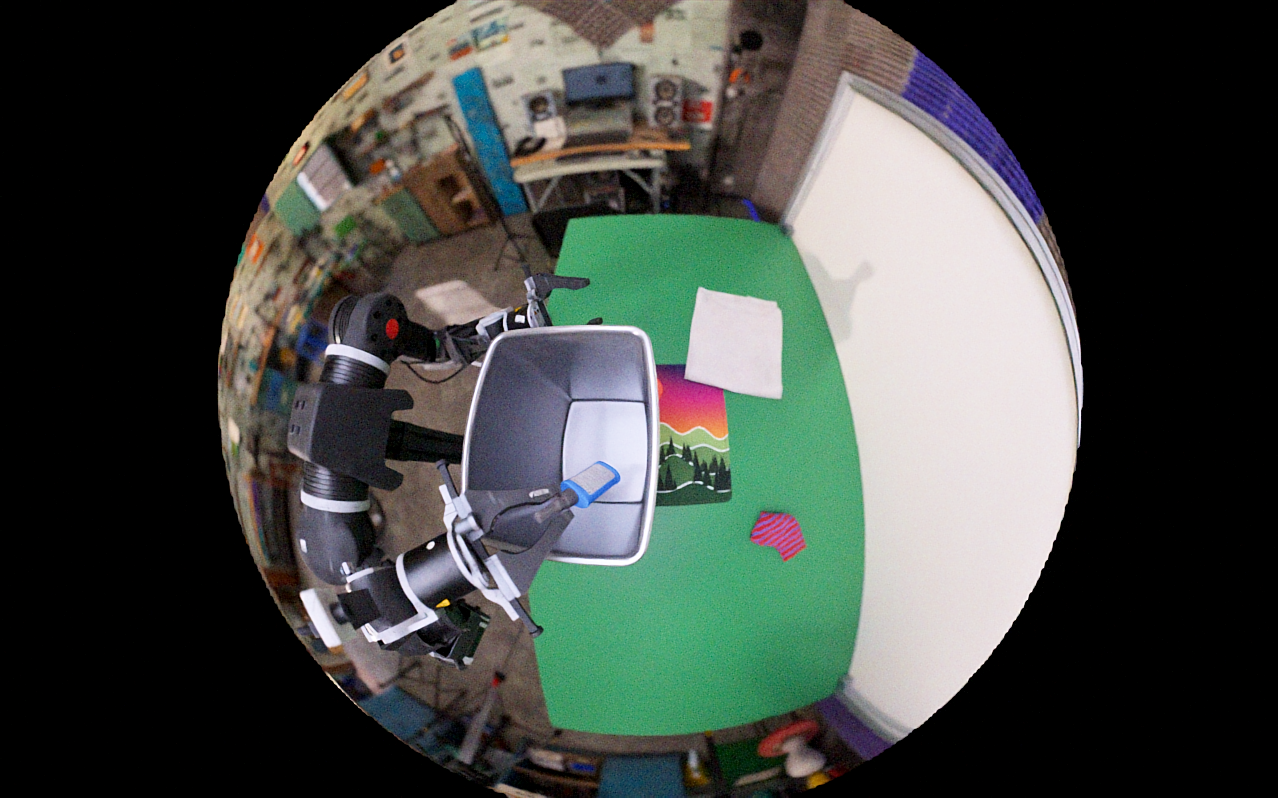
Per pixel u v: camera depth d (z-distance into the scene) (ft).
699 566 1.487
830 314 2.068
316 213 3.003
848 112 1.035
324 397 0.456
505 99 3.290
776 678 1.116
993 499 0.508
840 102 0.975
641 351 1.011
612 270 2.277
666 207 5.785
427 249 6.323
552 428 1.563
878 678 0.700
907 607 0.845
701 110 4.188
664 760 1.738
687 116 4.375
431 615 0.343
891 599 1.016
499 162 4.999
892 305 1.321
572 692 1.095
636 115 4.351
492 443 0.944
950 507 0.799
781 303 2.180
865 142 1.053
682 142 3.774
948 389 0.915
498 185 5.491
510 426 1.089
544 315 1.211
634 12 1.607
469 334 1.251
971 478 0.693
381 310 0.711
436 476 4.058
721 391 1.882
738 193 6.628
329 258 3.379
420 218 5.338
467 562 0.459
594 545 0.778
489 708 1.241
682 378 1.914
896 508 1.240
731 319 2.070
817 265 2.155
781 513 1.567
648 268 2.285
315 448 0.399
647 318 2.096
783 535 1.500
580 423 1.788
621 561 0.670
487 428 0.917
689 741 2.177
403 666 2.204
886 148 0.897
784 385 1.912
